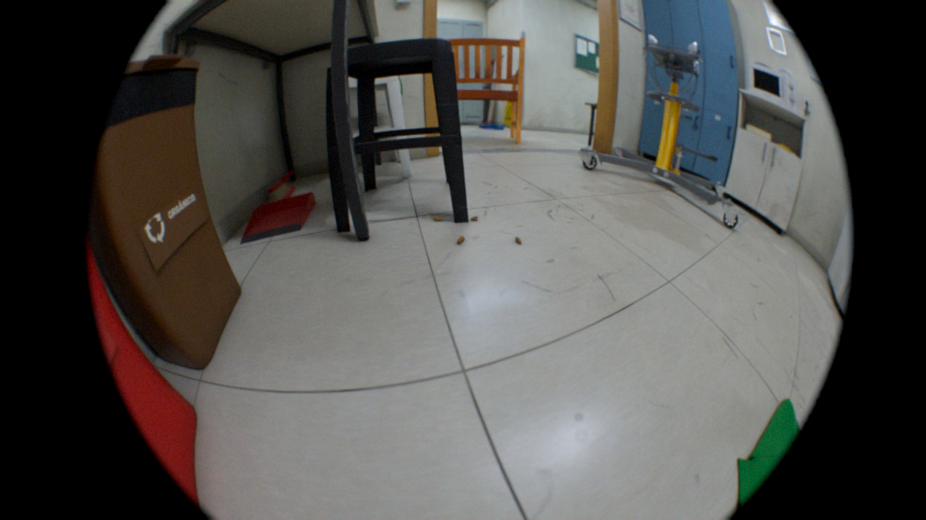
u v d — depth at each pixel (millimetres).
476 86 3360
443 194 770
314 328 295
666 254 459
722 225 619
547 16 2262
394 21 853
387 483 130
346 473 130
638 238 527
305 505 77
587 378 236
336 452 149
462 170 534
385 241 516
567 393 222
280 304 326
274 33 439
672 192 935
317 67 853
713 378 172
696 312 291
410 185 861
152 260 96
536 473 143
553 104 3035
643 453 130
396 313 337
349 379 234
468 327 318
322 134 1053
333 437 164
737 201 1020
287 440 140
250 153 664
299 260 444
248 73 519
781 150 413
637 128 1658
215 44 226
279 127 913
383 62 526
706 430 112
